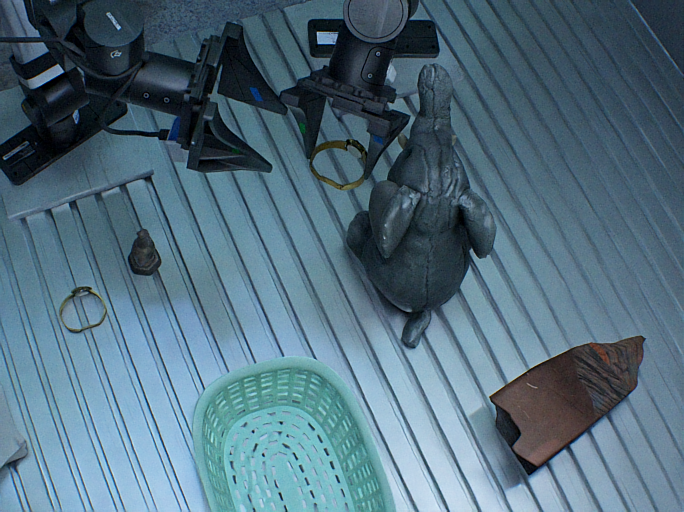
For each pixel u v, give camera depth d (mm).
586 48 1527
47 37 906
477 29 1517
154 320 1239
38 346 1206
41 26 939
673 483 1203
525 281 1318
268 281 1280
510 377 1251
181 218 1310
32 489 1122
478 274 1321
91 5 870
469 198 1140
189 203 1322
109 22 867
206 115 895
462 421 1230
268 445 1177
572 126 1449
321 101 987
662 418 1252
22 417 1162
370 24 829
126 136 1345
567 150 1426
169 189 1328
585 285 1325
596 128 1452
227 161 986
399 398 1224
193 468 1157
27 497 1117
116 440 1162
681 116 1483
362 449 1123
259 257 1295
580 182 1410
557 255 1342
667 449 1225
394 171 1176
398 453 1191
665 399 1257
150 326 1235
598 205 1387
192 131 976
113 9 873
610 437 1226
